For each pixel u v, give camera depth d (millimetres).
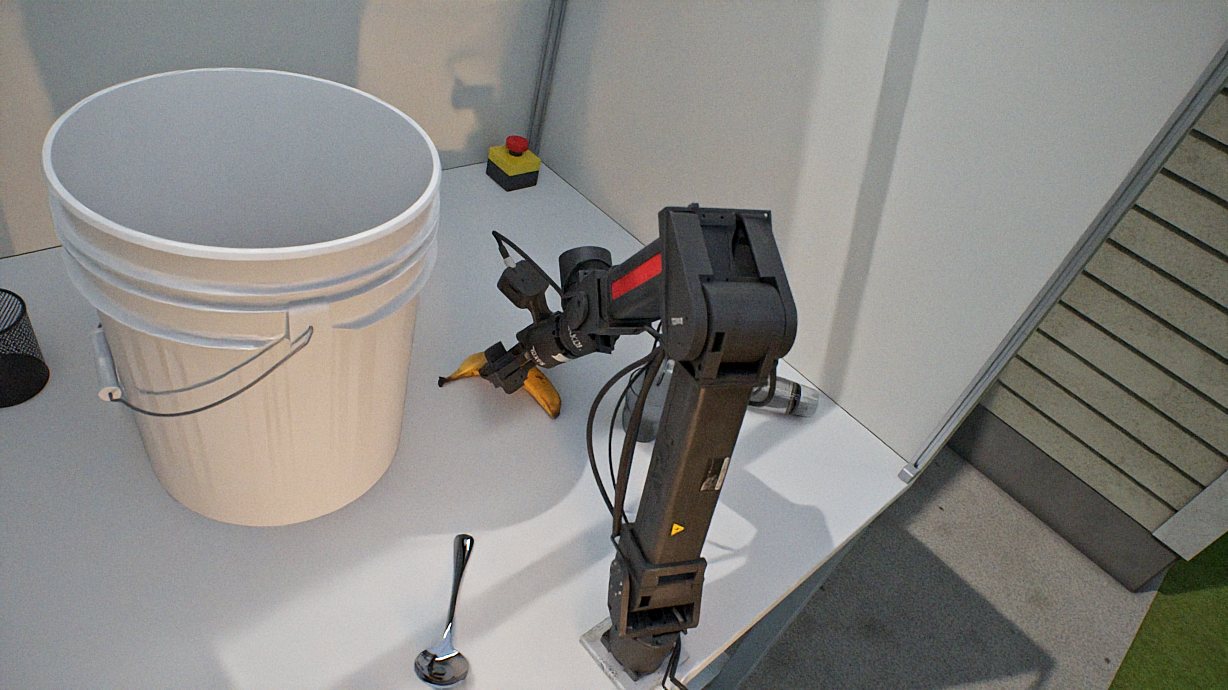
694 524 628
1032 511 2374
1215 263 1814
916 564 2107
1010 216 846
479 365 959
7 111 835
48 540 686
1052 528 2342
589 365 1045
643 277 645
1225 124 1708
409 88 1181
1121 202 747
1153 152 710
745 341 532
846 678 1790
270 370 570
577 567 803
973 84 829
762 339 537
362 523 781
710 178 1151
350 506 792
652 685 715
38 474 731
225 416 629
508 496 850
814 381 1129
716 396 559
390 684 668
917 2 845
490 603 749
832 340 1082
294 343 574
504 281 873
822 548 902
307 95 731
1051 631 2040
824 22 935
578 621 757
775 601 835
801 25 959
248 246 824
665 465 602
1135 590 2221
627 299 678
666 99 1165
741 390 564
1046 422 2256
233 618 677
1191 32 672
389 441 802
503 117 1351
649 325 760
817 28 944
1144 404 2038
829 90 960
